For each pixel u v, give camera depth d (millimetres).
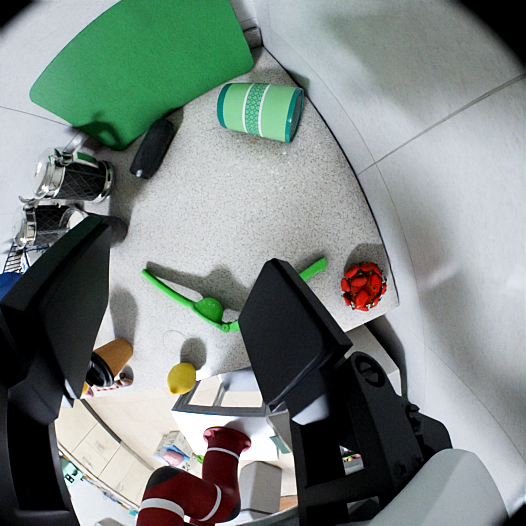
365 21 55
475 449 95
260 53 234
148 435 1895
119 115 239
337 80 161
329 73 162
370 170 234
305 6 79
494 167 54
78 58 100
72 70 112
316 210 305
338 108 207
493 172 57
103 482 1385
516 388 56
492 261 88
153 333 413
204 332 390
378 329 527
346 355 480
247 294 357
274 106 199
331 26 88
